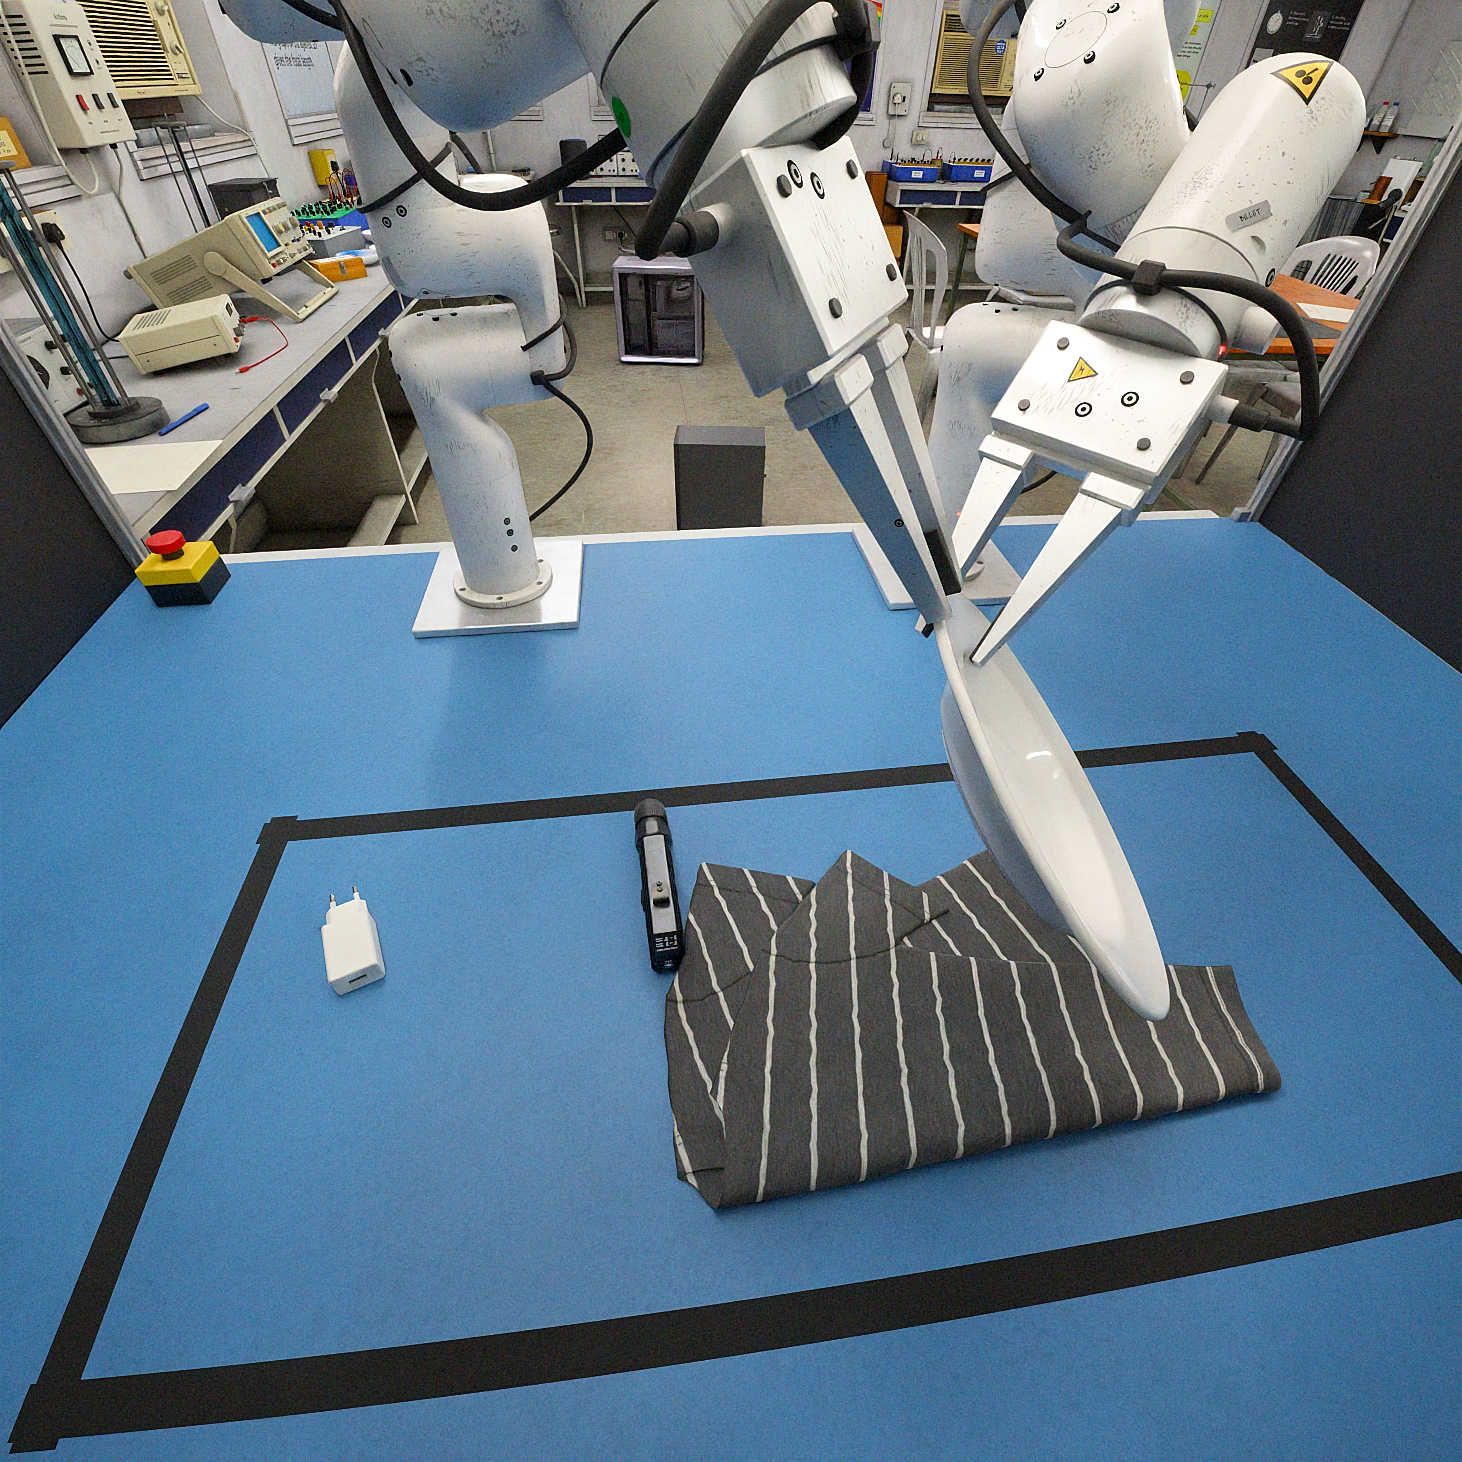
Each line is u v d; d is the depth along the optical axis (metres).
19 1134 0.429
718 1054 0.474
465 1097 0.455
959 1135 0.424
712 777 0.665
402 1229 0.401
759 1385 0.355
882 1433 0.342
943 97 4.666
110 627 0.823
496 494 0.762
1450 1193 0.419
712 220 0.193
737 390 3.593
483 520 0.775
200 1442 0.332
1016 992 0.505
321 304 1.956
